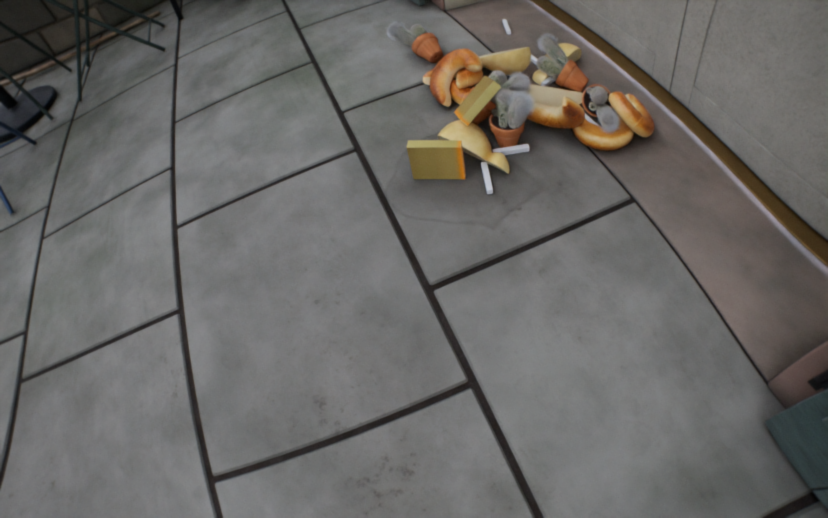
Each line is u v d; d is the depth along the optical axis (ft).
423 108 4.018
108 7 7.042
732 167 3.140
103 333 3.230
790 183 2.754
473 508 2.227
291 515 2.330
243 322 3.093
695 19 2.997
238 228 3.581
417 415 2.570
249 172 3.926
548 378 2.561
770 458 2.008
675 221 2.980
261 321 3.075
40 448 2.728
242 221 3.615
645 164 3.307
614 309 2.716
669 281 2.743
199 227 3.668
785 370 2.054
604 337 2.630
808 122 2.489
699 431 2.185
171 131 4.593
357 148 3.883
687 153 3.309
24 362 3.196
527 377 2.587
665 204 3.073
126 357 3.073
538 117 3.497
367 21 5.150
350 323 2.967
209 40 5.744
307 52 4.959
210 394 2.824
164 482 2.506
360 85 4.373
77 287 3.563
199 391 2.846
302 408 2.695
